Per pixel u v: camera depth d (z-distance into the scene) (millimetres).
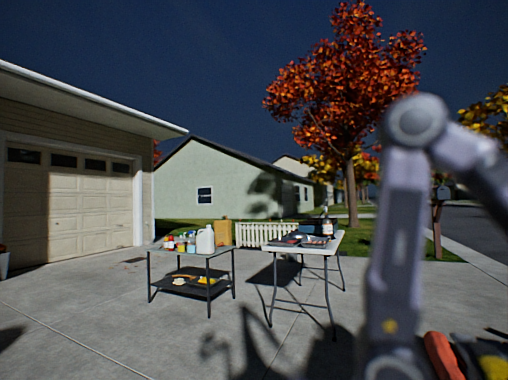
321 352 1620
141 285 3135
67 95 3842
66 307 2464
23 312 2345
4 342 1805
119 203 5919
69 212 4849
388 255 314
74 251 4890
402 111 306
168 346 1751
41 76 3427
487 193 283
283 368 1477
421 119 296
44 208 4447
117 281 3319
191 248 2337
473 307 2121
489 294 2371
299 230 2529
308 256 4468
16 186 4078
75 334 1929
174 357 1620
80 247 5003
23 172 4181
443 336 1506
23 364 1544
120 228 5898
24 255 4118
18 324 2096
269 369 1473
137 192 6217
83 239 5076
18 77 3249
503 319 1879
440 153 298
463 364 1406
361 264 3762
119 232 5869
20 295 2815
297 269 3656
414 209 304
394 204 314
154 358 1611
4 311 2368
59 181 4714
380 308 311
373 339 313
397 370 288
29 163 4264
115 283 3233
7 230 3927
